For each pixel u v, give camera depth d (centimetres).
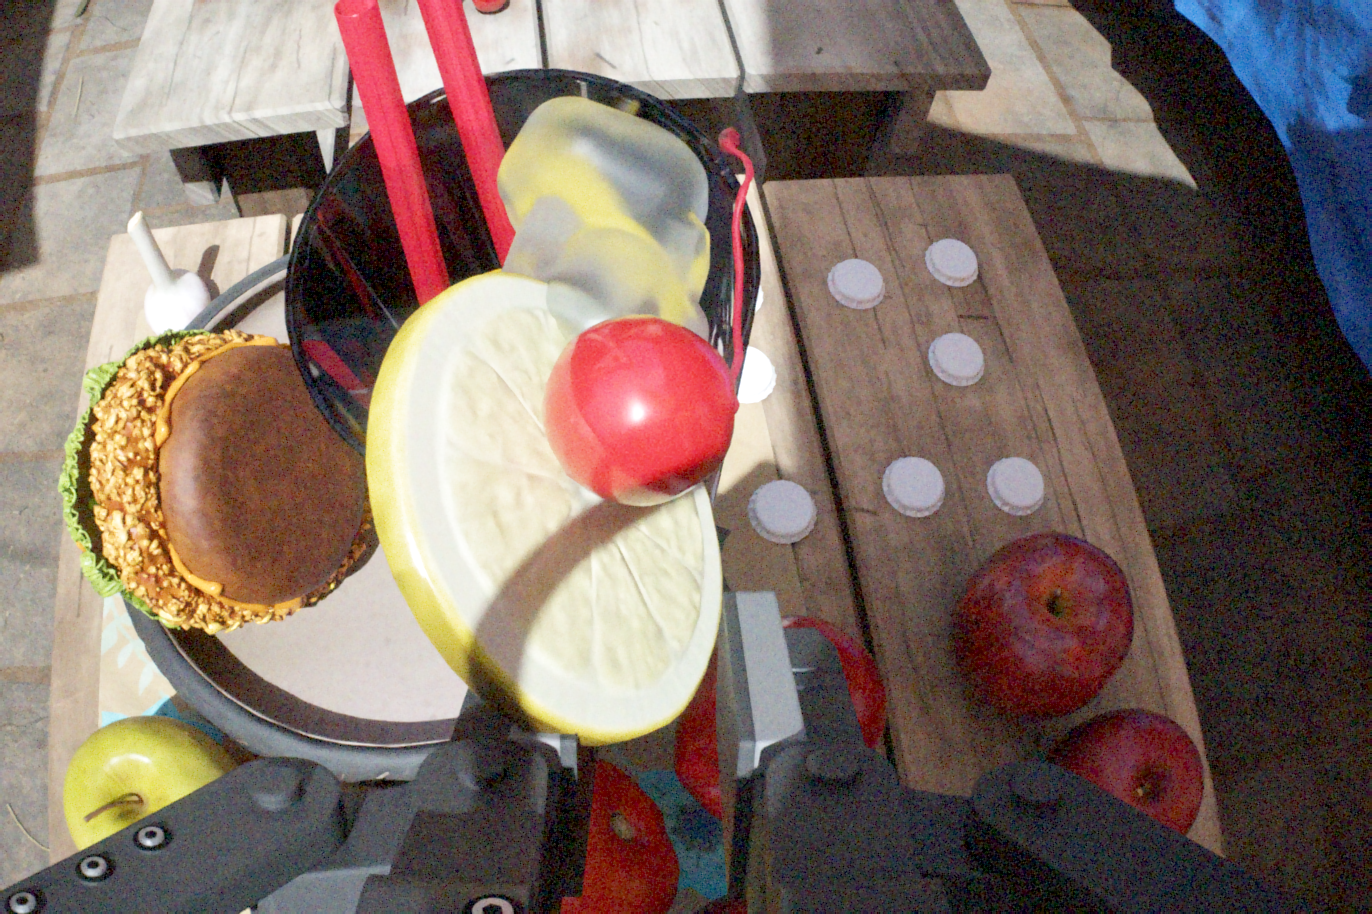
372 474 9.1
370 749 34.2
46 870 6.6
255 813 7.8
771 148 76.9
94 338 49.1
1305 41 118.6
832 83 57.8
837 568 43.9
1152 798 31.7
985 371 49.7
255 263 51.8
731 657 10.9
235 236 52.8
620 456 9.7
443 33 12.3
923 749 39.6
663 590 11.5
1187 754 32.4
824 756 8.5
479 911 6.1
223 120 53.7
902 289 52.2
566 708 9.4
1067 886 6.7
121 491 30.2
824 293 51.9
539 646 9.4
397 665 39.2
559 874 9.1
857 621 42.7
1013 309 51.8
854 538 45.0
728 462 46.5
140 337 49.1
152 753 31.3
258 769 8.2
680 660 11.3
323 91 54.6
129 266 51.6
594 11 58.6
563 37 57.2
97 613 41.3
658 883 31.6
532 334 11.3
